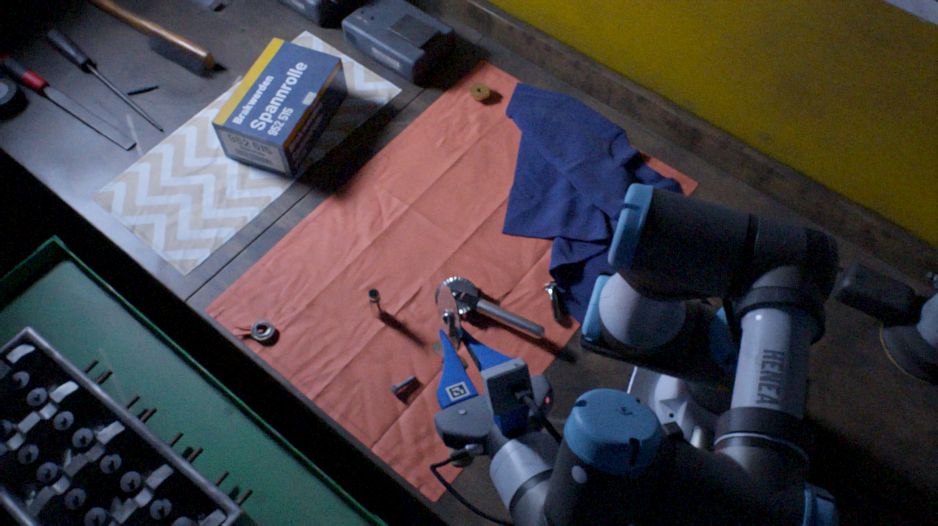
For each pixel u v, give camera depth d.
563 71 1.282
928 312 0.990
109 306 1.169
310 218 1.154
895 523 0.929
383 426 0.989
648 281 0.665
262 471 1.040
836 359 1.039
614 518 0.524
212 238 1.136
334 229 1.144
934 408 1.003
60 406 0.964
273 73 1.196
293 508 1.015
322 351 1.043
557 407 1.003
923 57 0.921
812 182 1.116
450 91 1.286
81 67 1.297
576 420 0.513
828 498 0.507
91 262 2.141
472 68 1.313
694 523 0.502
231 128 1.139
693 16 1.096
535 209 1.161
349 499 1.001
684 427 0.939
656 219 0.624
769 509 0.495
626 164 1.193
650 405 0.992
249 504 1.018
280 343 1.049
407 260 1.117
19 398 1.002
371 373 1.027
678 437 0.540
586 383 1.021
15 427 0.963
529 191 1.178
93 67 1.314
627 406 0.528
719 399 0.868
